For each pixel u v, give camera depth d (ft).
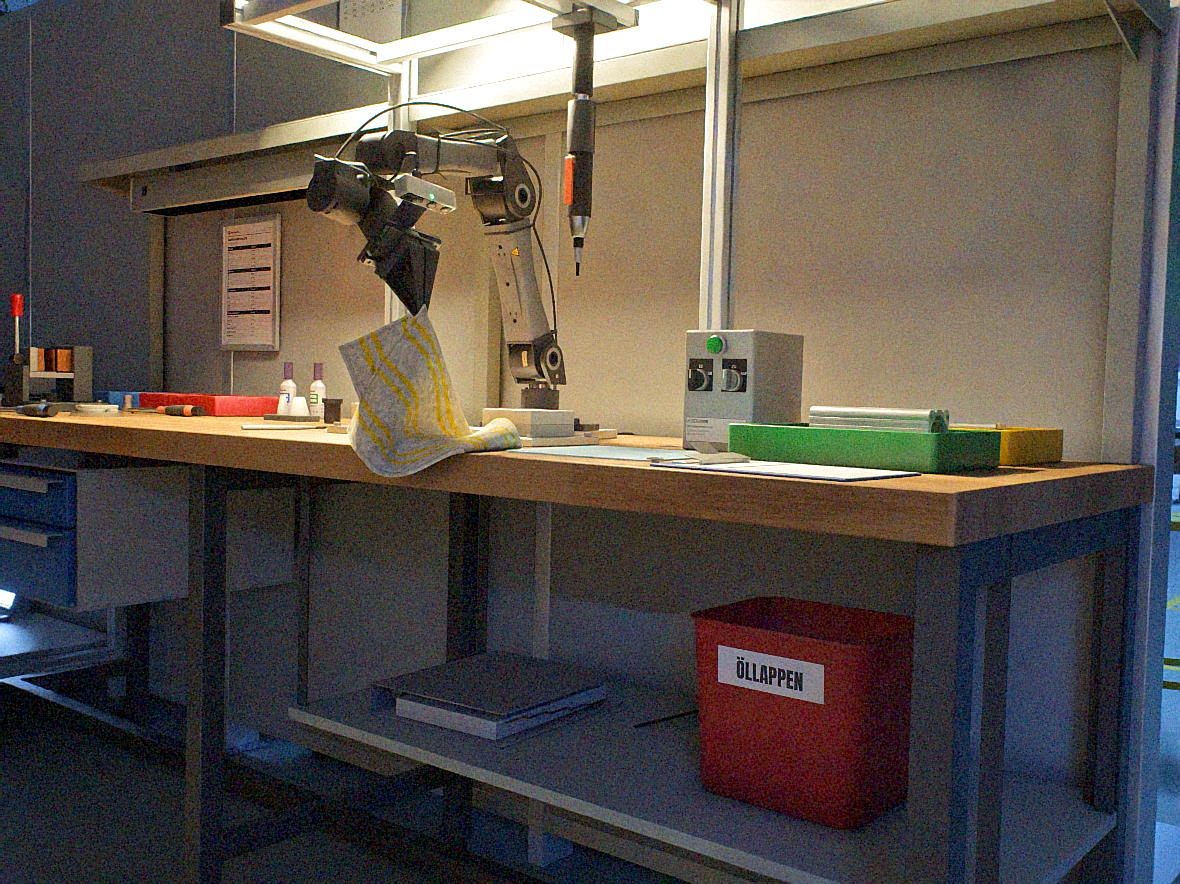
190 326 10.057
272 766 9.474
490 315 7.581
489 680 6.331
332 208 4.986
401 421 4.831
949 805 3.553
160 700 11.324
